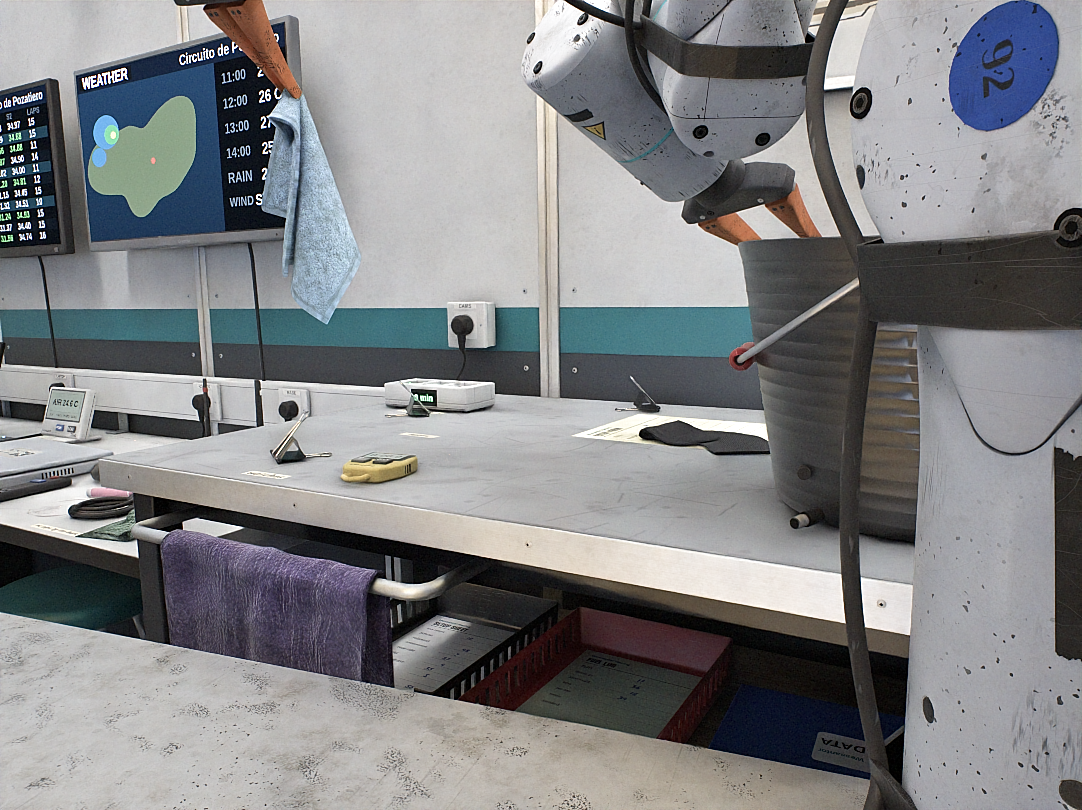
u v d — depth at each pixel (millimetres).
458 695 1074
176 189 1749
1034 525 211
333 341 1695
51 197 1989
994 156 202
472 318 1452
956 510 235
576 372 1412
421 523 716
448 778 517
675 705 1098
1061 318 192
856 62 1112
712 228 849
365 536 825
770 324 640
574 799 494
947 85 213
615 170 1325
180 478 883
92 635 744
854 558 274
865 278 248
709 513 680
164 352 1986
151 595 996
